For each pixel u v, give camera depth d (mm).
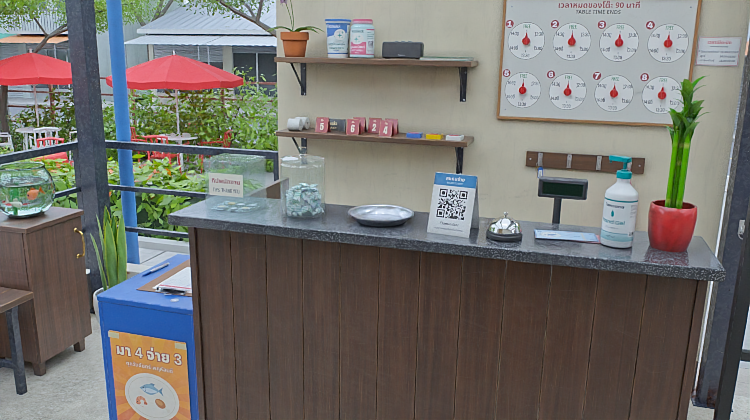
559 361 1555
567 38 2732
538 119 2837
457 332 1615
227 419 1887
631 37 2660
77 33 3289
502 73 2842
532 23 2759
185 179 5520
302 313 1732
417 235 1540
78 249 3060
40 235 2824
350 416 1762
